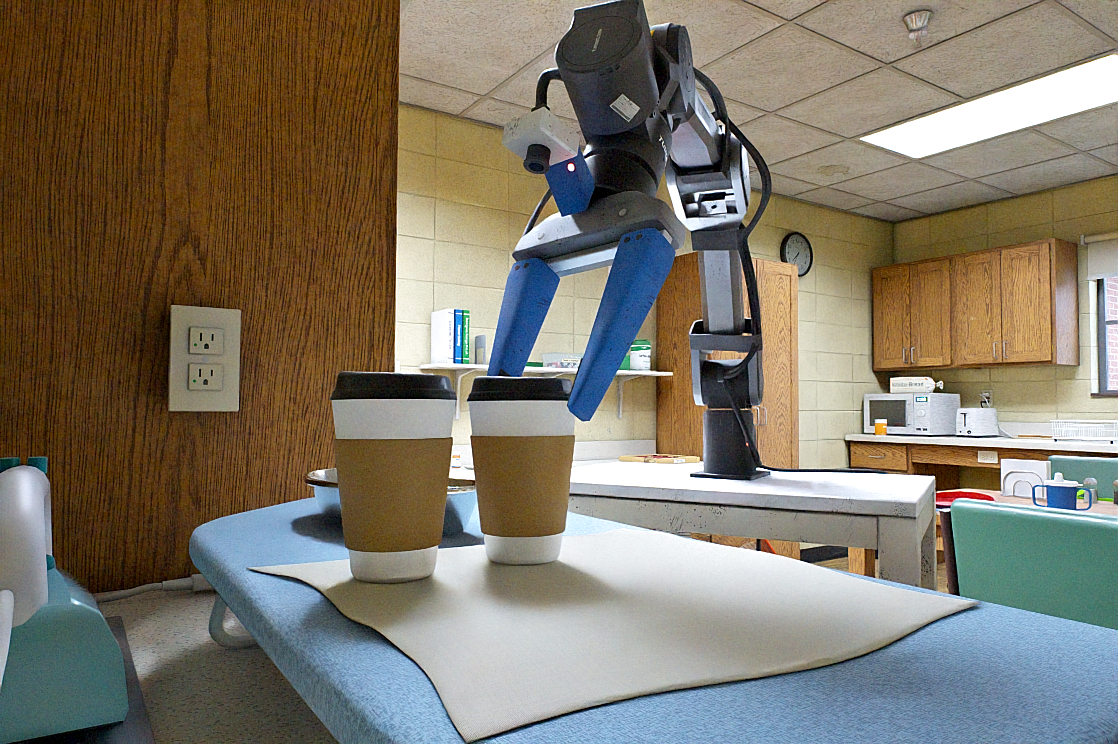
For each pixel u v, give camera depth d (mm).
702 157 764
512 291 514
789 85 3269
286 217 903
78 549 776
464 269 3646
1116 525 1321
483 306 3699
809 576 404
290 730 436
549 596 356
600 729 212
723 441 941
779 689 243
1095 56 2975
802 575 406
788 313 4354
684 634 298
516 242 3816
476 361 3584
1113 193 4494
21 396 753
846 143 3985
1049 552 1424
